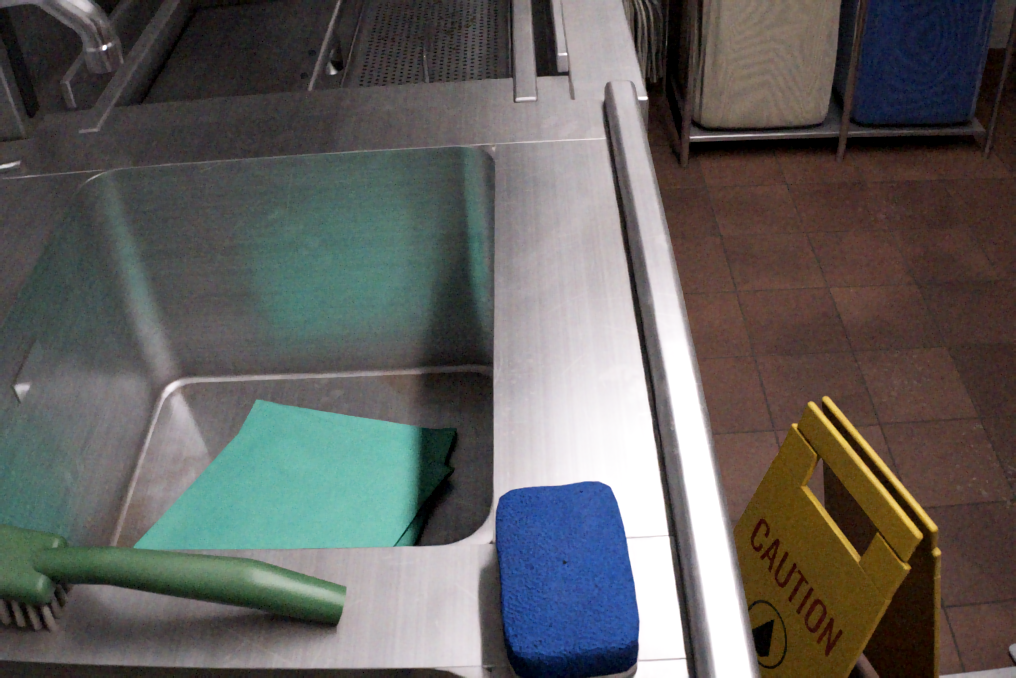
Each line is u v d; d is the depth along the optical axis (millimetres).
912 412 1797
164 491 965
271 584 516
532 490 552
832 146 2510
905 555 916
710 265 2165
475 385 1054
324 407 1043
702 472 570
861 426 1780
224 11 1481
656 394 635
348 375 1077
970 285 2061
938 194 2324
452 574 554
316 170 921
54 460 822
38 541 532
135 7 1197
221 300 1018
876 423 1783
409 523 903
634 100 906
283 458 973
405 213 951
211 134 953
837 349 1939
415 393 1050
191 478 977
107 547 522
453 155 911
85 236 910
